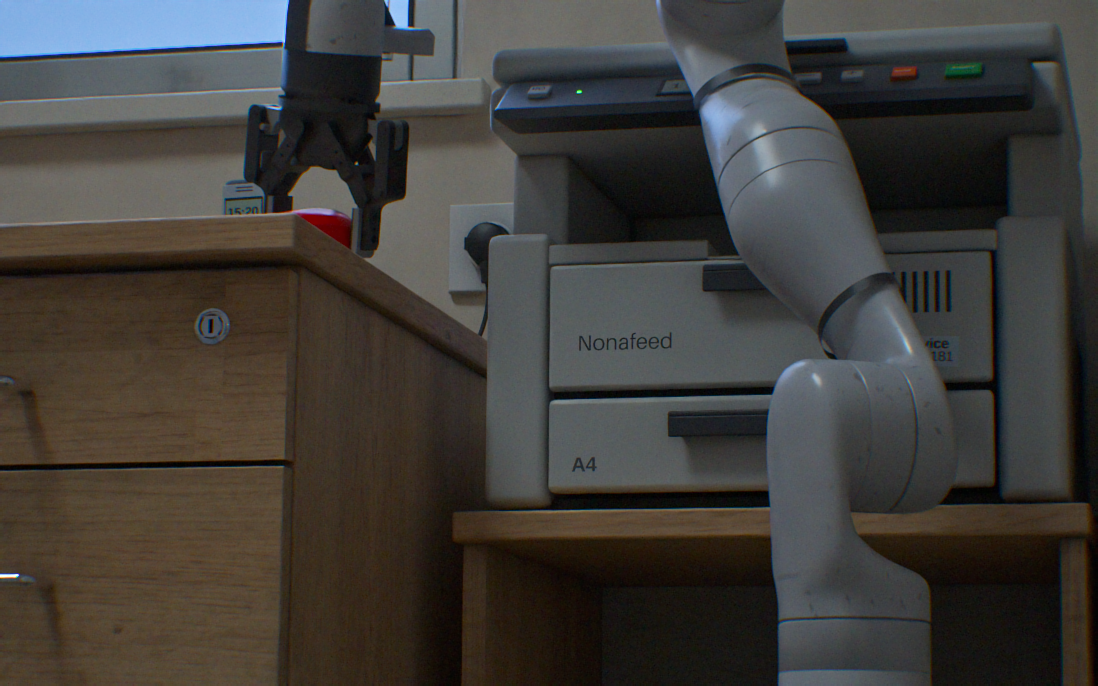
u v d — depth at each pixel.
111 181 2.630
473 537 2.011
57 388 1.807
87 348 1.807
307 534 1.799
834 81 1.991
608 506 2.042
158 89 2.761
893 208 2.342
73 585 1.783
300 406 1.792
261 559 1.756
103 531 1.784
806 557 1.642
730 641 2.388
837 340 1.760
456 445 2.171
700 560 2.148
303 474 1.794
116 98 2.610
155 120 2.598
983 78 1.959
